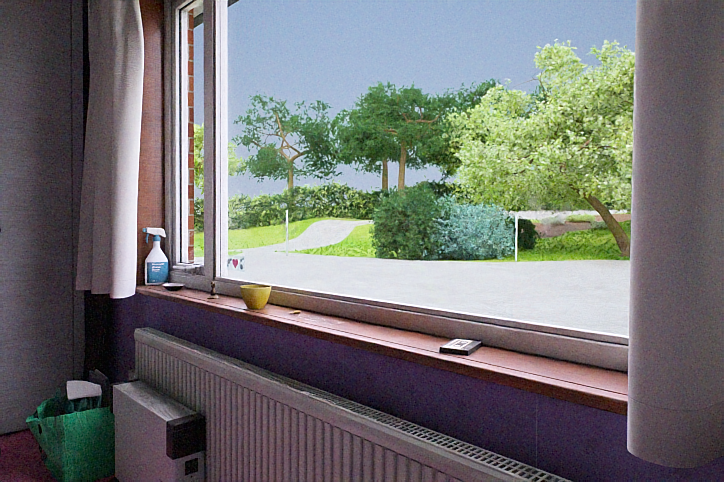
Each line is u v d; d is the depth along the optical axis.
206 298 1.922
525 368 0.976
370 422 1.116
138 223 2.350
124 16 2.171
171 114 2.399
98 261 2.227
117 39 2.162
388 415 1.143
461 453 0.951
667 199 0.633
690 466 0.631
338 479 1.187
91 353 2.542
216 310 1.735
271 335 1.559
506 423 0.982
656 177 0.642
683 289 0.627
